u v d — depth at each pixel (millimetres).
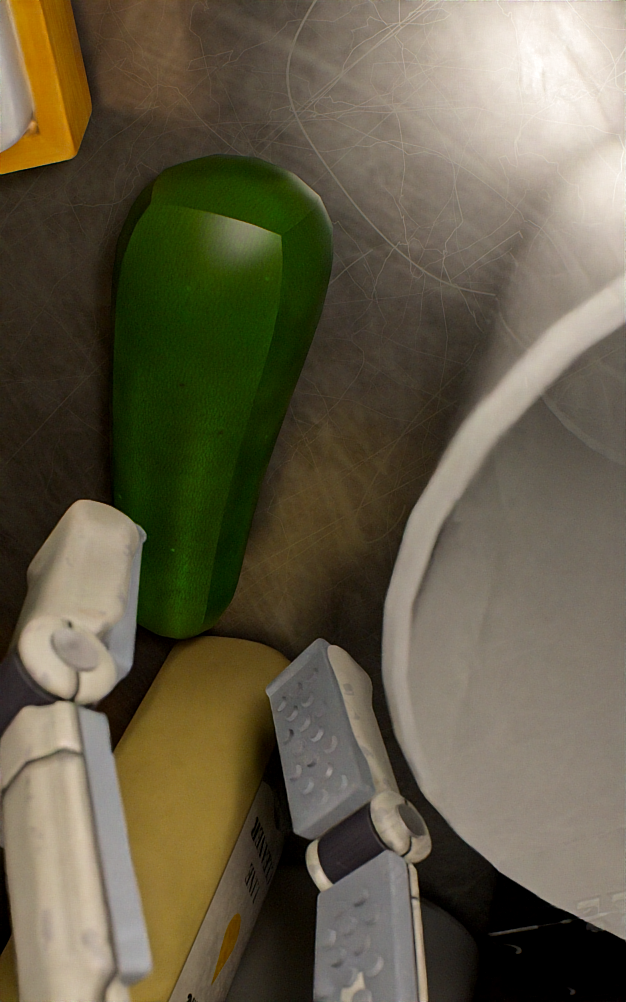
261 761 242
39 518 259
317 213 111
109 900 62
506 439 168
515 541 191
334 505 207
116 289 129
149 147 139
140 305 125
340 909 98
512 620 213
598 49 87
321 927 100
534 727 245
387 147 122
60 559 94
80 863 63
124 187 149
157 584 203
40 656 75
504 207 122
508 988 425
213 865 218
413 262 141
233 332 124
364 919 92
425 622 229
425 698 256
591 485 167
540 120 104
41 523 261
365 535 211
